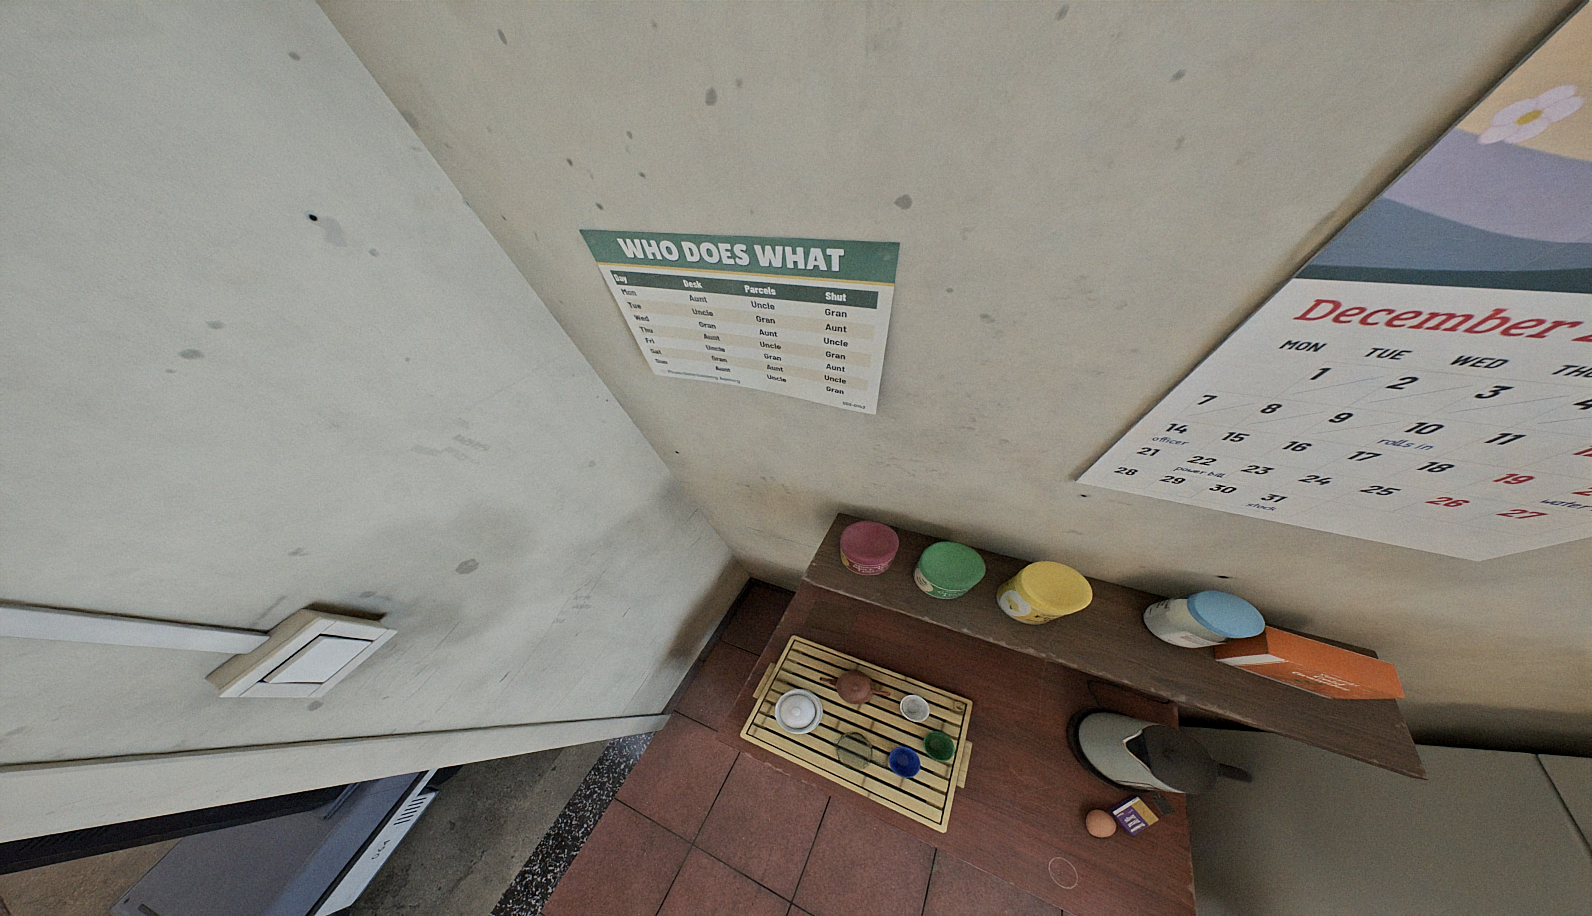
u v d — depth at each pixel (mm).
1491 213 183
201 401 305
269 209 301
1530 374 226
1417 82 163
